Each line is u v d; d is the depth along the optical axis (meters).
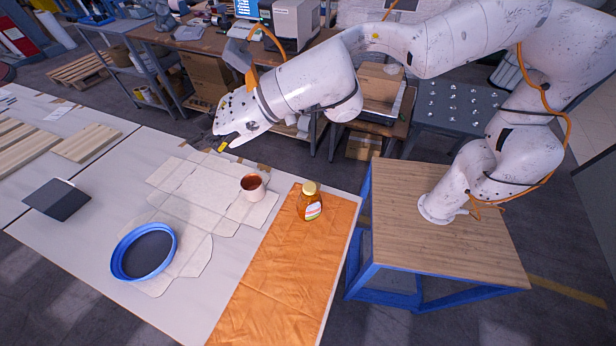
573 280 1.404
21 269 1.501
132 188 0.836
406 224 0.746
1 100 1.220
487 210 0.774
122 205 0.790
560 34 0.308
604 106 2.526
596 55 0.294
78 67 3.035
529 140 0.406
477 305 1.328
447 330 1.254
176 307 0.589
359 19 1.865
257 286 0.617
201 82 2.195
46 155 0.953
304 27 1.409
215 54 1.566
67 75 2.901
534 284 1.394
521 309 1.311
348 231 0.715
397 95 1.581
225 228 0.726
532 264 1.469
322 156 2.110
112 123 1.084
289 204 0.781
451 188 0.632
